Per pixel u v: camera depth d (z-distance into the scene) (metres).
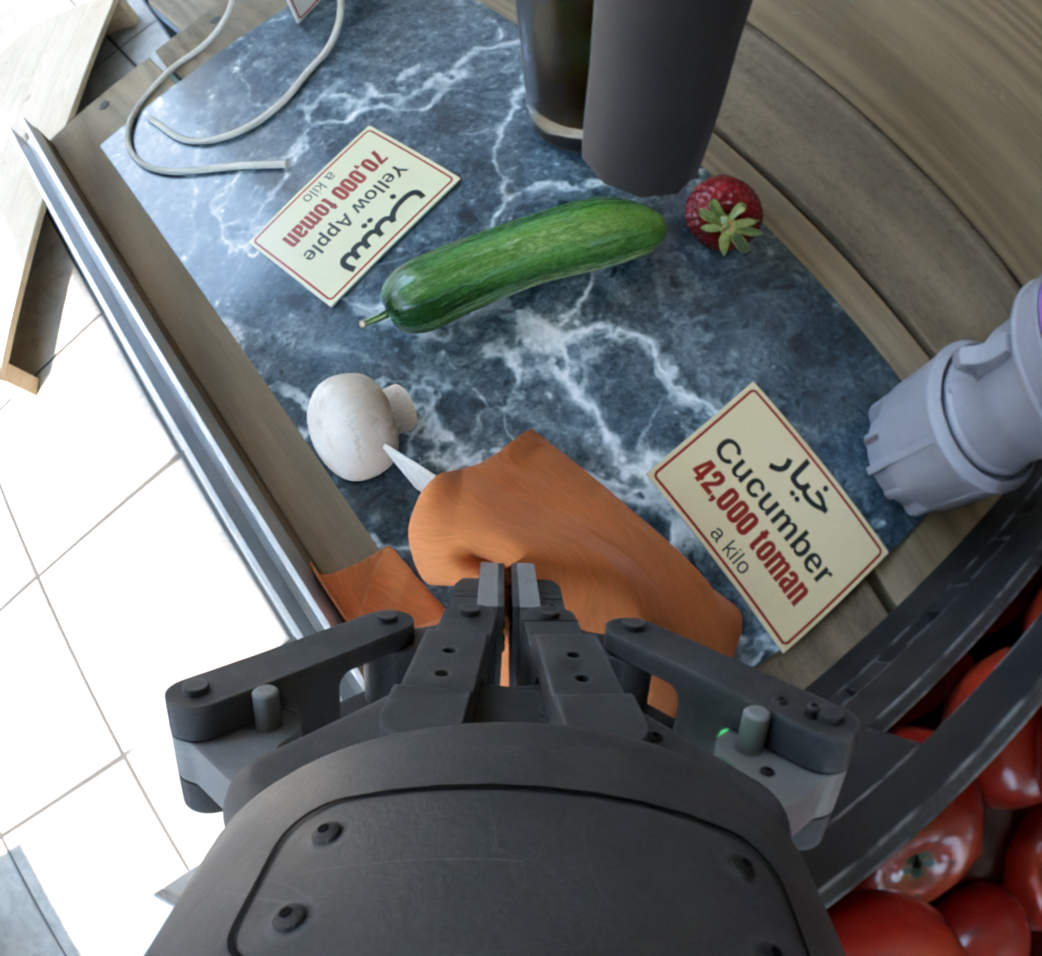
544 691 0.104
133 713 1.127
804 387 0.245
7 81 1.392
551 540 0.191
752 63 0.268
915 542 0.222
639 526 0.240
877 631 0.218
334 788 0.053
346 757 0.057
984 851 0.137
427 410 0.297
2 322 1.212
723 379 0.258
